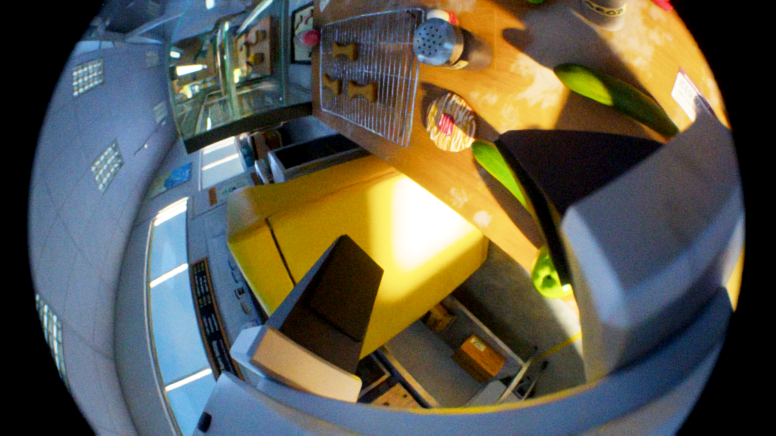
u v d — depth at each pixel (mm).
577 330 1003
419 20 268
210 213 2897
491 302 1597
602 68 120
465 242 1202
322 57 476
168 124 4439
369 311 73
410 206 844
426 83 328
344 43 429
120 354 950
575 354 1032
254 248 534
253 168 3881
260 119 620
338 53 402
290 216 583
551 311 1158
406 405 1097
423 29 183
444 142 343
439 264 1102
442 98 310
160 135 3887
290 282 632
